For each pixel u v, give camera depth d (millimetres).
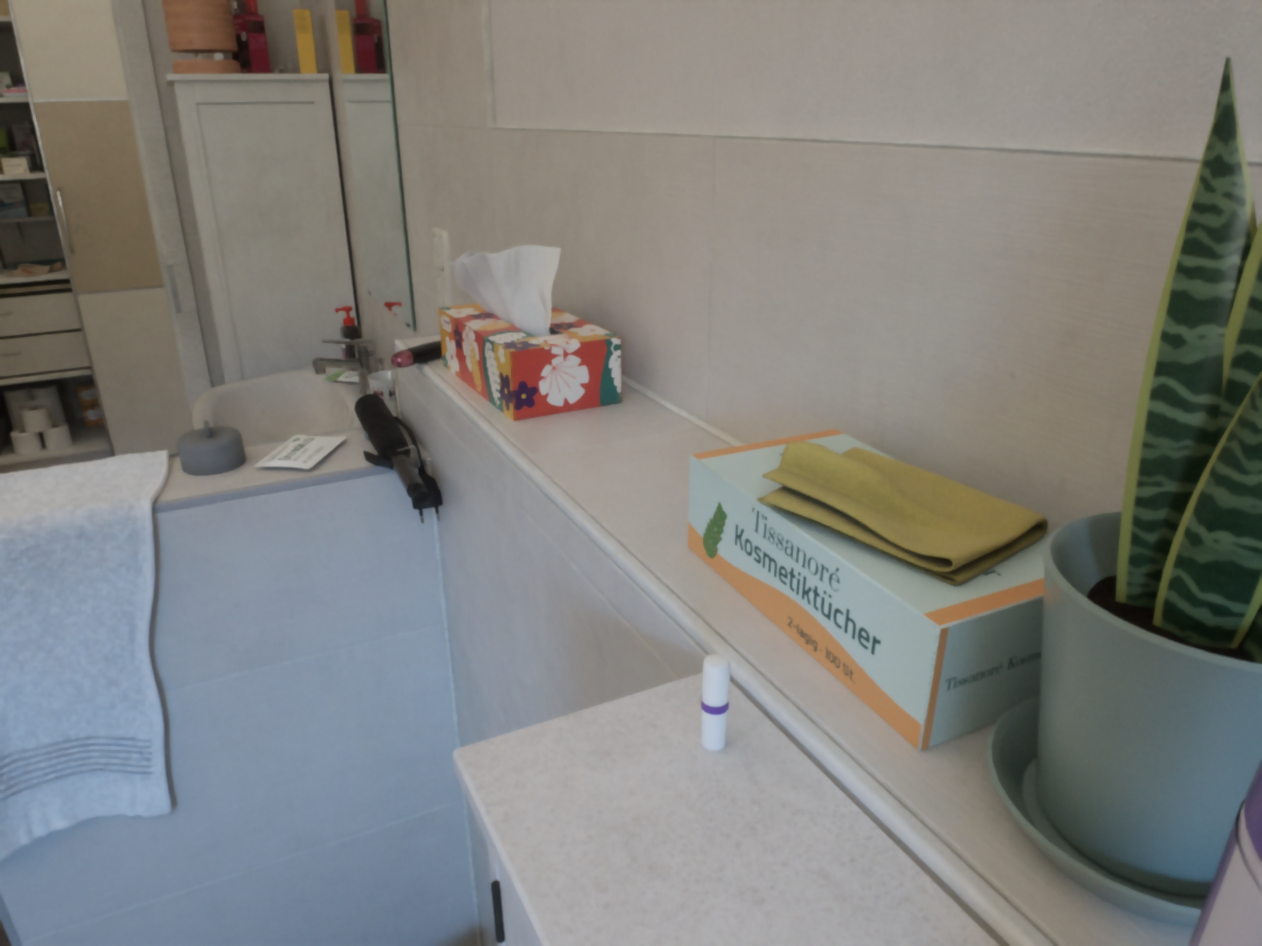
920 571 420
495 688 968
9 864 989
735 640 487
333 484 1012
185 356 2643
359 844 1204
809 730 415
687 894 337
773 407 713
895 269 562
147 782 1016
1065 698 322
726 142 705
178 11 2053
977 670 397
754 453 565
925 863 350
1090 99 431
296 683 1077
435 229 1530
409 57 1519
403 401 1149
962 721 406
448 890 1307
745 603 524
